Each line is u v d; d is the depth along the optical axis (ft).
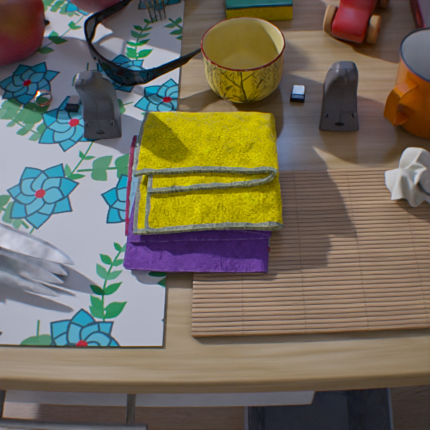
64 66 2.188
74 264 1.693
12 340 1.566
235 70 1.827
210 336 1.546
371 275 1.601
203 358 1.515
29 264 1.644
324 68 2.096
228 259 1.633
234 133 1.793
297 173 1.814
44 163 1.918
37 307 1.620
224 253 1.641
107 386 1.504
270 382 1.475
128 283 1.647
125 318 1.587
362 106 1.980
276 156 1.720
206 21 2.290
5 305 1.628
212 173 1.713
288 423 3.731
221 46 2.043
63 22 2.350
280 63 1.896
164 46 2.210
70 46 2.255
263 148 1.735
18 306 1.625
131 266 1.647
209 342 1.539
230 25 1.991
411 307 1.538
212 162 1.719
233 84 1.883
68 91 2.107
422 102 1.759
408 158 1.749
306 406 3.787
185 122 1.854
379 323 1.519
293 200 1.758
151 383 1.492
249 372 1.486
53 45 2.268
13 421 1.670
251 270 1.616
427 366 1.457
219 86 1.923
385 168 1.805
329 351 1.503
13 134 2.005
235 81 1.870
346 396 3.793
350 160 1.851
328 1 2.324
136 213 1.698
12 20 2.025
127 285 1.644
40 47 2.268
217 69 1.860
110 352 1.539
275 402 1.784
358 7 2.100
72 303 1.621
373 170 1.803
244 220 1.637
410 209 1.714
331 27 2.142
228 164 1.711
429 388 3.793
